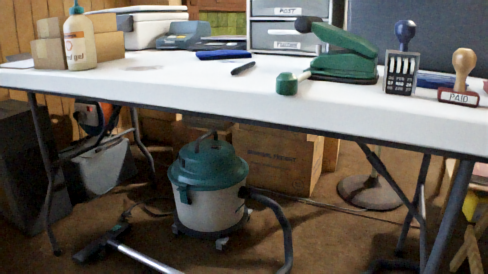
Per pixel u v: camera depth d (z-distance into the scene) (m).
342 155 1.987
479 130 0.307
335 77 0.472
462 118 0.314
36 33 1.411
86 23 0.609
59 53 0.656
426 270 0.518
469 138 0.315
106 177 1.575
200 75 0.530
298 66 0.624
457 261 0.973
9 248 1.108
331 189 1.595
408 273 1.020
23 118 1.088
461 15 0.548
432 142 0.337
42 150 1.001
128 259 1.113
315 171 1.579
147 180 1.693
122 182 1.667
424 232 0.685
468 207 1.286
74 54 0.615
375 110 0.357
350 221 1.334
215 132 1.192
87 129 1.604
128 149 1.705
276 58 0.744
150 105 0.572
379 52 0.657
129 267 1.074
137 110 2.200
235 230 1.174
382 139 0.366
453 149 0.328
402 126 0.348
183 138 1.766
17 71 0.712
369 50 0.443
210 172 1.089
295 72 0.554
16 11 1.286
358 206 1.427
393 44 0.637
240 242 1.222
